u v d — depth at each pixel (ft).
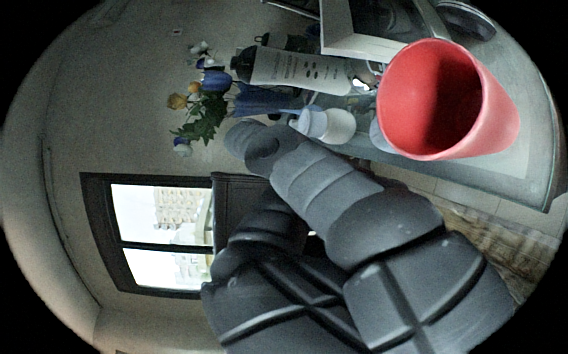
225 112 3.027
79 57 3.733
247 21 4.681
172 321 6.787
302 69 1.215
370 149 1.191
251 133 0.178
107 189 5.371
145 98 4.814
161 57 4.549
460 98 0.547
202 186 5.983
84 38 3.457
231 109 5.402
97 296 5.744
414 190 3.900
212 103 2.528
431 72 0.482
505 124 0.311
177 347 5.204
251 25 4.750
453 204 2.994
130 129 4.955
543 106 0.264
